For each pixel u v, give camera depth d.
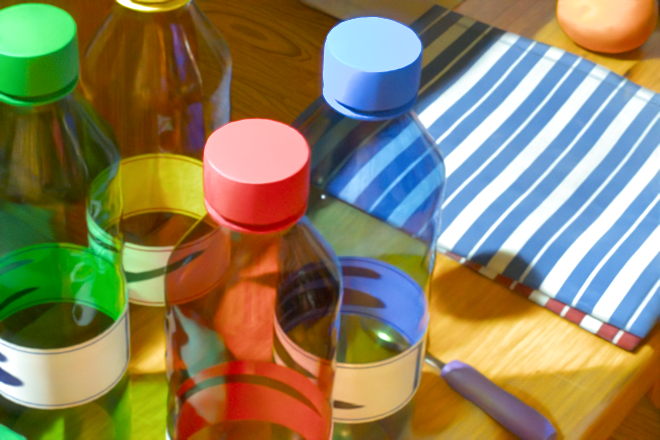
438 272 0.916
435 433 0.822
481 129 1.005
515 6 1.131
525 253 0.915
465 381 0.837
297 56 1.850
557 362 0.864
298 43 1.870
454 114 1.013
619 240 0.921
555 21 1.118
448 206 0.947
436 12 1.096
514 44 1.067
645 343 0.877
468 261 0.920
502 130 1.005
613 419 0.862
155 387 0.841
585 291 0.890
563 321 0.888
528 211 0.944
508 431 0.825
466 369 0.842
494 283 0.911
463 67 1.049
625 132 1.001
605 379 0.855
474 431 0.824
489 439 0.820
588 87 1.032
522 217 0.939
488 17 1.119
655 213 0.941
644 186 0.964
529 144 0.995
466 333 0.879
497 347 0.871
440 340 0.874
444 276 0.914
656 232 0.927
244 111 1.767
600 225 0.935
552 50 1.059
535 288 0.898
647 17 1.067
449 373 0.843
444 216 0.941
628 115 1.012
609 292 0.888
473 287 0.907
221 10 1.918
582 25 1.067
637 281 0.892
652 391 1.372
